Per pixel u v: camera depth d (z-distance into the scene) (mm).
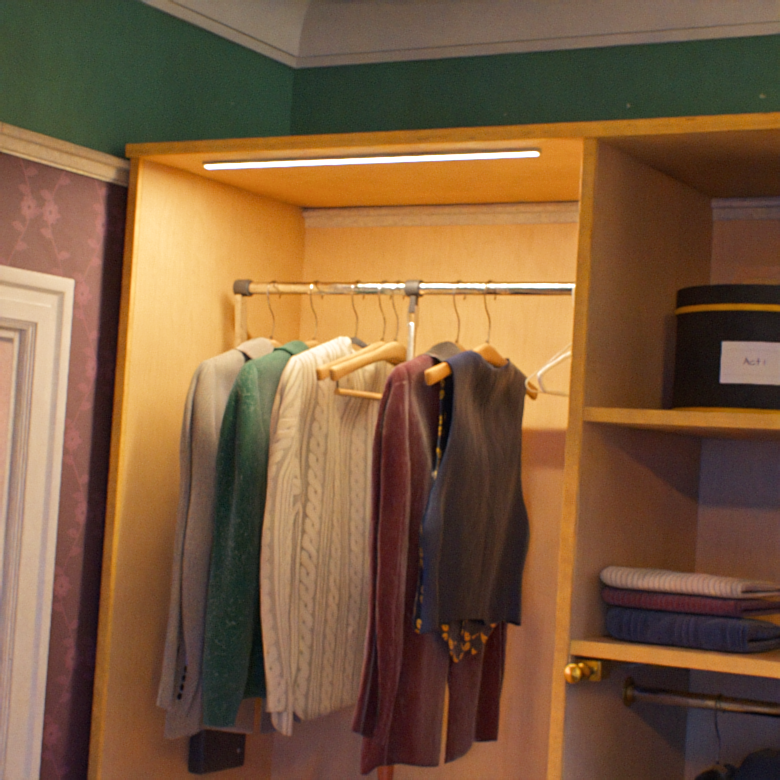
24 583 2973
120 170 3178
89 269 3132
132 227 3150
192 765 3328
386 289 3184
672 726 3105
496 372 3082
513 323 3401
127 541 3153
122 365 3138
